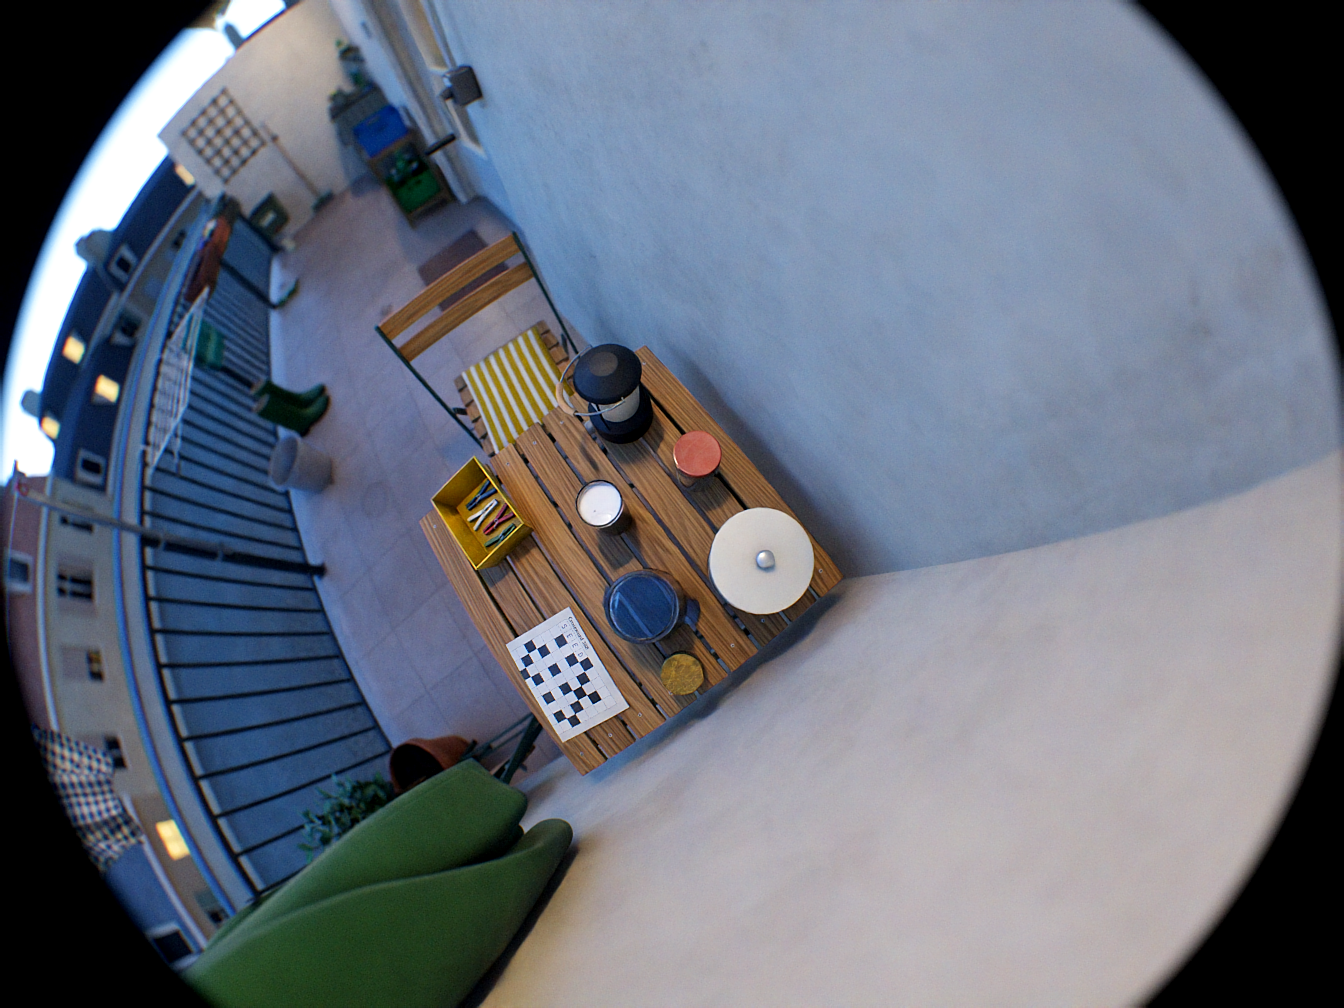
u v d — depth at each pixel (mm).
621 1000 126
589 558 705
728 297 524
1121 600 150
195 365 959
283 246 2179
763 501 713
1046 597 232
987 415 280
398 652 1369
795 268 372
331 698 1326
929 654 324
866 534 638
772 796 300
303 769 1234
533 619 684
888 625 461
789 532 569
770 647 816
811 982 95
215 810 1037
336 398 1658
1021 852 90
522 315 1678
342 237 2031
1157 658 96
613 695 646
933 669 297
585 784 729
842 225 280
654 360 783
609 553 705
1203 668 62
